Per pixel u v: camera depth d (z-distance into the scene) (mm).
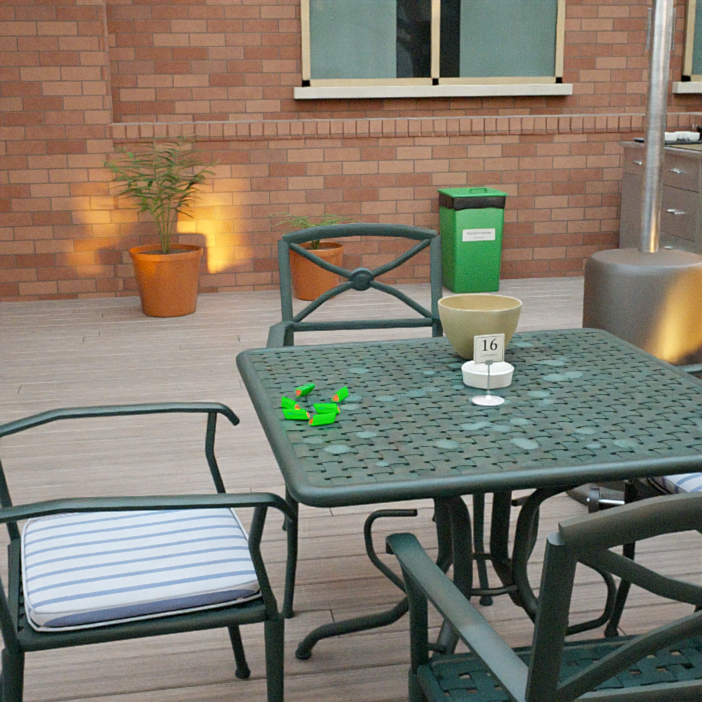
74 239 6522
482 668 1675
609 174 7030
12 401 4526
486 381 2091
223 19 6888
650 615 2686
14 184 6382
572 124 6895
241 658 2412
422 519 3281
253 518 1797
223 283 6752
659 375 2188
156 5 6796
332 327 3034
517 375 2201
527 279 7066
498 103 7341
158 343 5481
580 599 2772
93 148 6412
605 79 7434
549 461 1710
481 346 1990
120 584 1858
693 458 1717
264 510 1777
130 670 2464
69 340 5566
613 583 2031
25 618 1846
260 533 1795
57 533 2066
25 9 6158
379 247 6874
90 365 5076
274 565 2983
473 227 6534
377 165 6742
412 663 1683
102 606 1797
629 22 7366
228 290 6768
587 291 3311
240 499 1754
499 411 1968
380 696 2350
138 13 6788
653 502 1070
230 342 5487
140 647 2564
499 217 6546
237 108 7040
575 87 7410
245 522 3276
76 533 2063
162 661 2500
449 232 6609
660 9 3102
